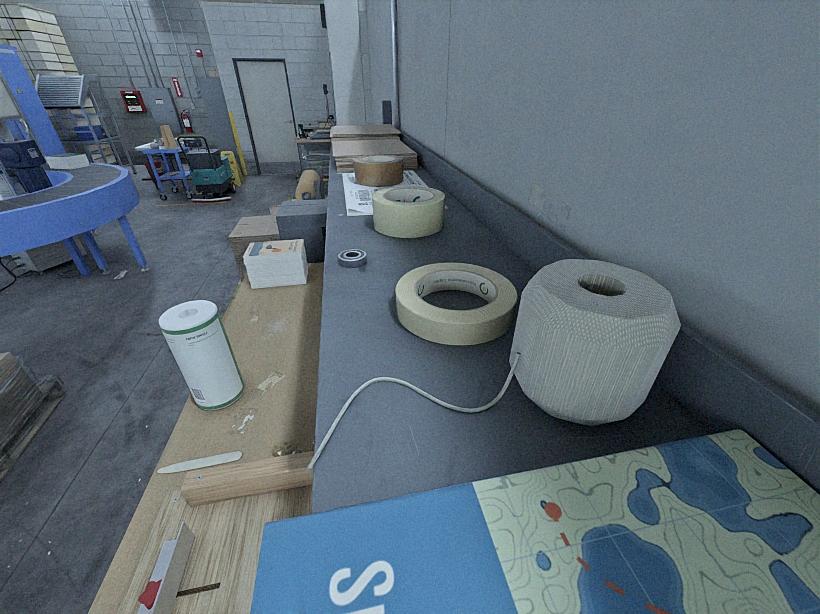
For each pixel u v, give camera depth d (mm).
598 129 334
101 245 4226
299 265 1495
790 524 156
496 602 132
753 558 144
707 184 239
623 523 156
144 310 2999
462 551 147
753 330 221
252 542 653
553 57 390
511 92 491
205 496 698
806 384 197
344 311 343
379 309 346
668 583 137
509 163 518
